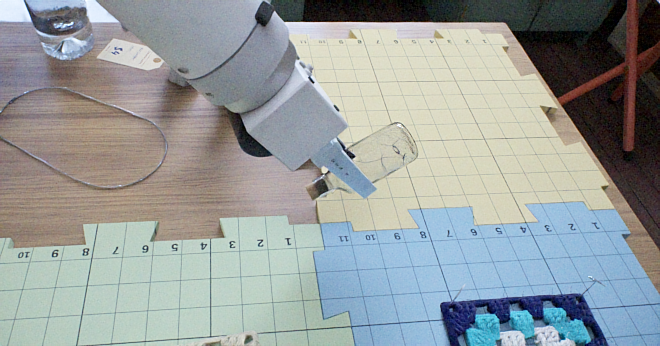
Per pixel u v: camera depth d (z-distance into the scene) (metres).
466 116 0.579
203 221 0.470
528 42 2.071
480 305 0.420
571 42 2.094
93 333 0.383
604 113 1.802
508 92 0.614
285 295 0.415
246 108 0.338
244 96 0.322
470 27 0.723
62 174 0.494
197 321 0.395
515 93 0.614
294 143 0.346
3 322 0.383
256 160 0.525
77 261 0.422
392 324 0.405
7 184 0.481
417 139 0.548
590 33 2.017
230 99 0.325
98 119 0.548
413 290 0.426
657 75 1.796
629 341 0.410
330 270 0.433
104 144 0.524
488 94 0.609
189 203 0.482
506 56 0.664
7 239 0.431
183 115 0.561
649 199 1.543
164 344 0.381
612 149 1.680
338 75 0.613
